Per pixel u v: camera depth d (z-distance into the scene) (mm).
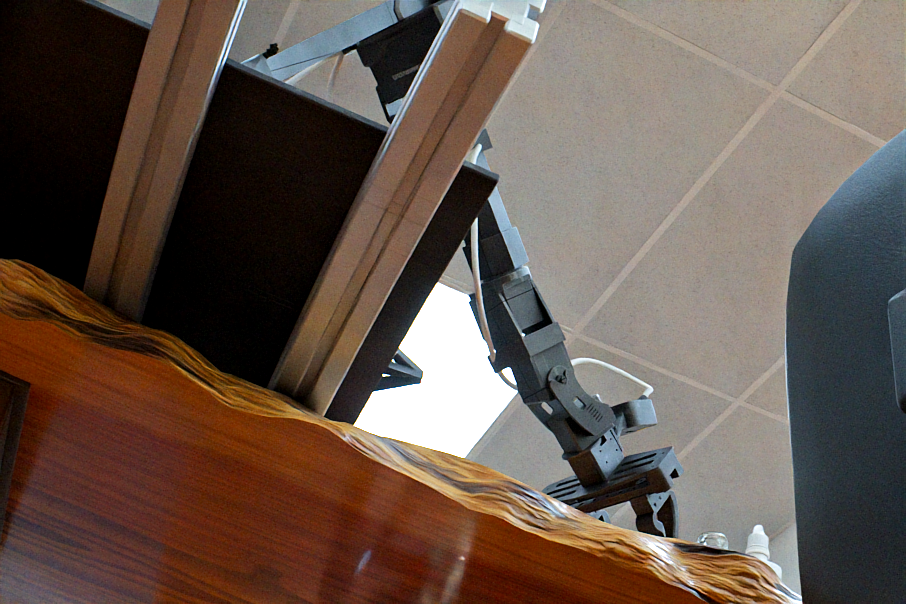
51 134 756
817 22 3476
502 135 3786
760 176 3878
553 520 907
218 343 899
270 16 3481
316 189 786
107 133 755
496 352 1231
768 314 4312
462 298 4292
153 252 772
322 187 785
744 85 3635
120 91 731
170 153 711
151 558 950
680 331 4386
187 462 847
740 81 3625
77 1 682
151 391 790
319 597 973
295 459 836
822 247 885
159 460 847
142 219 751
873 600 729
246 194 791
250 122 748
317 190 787
